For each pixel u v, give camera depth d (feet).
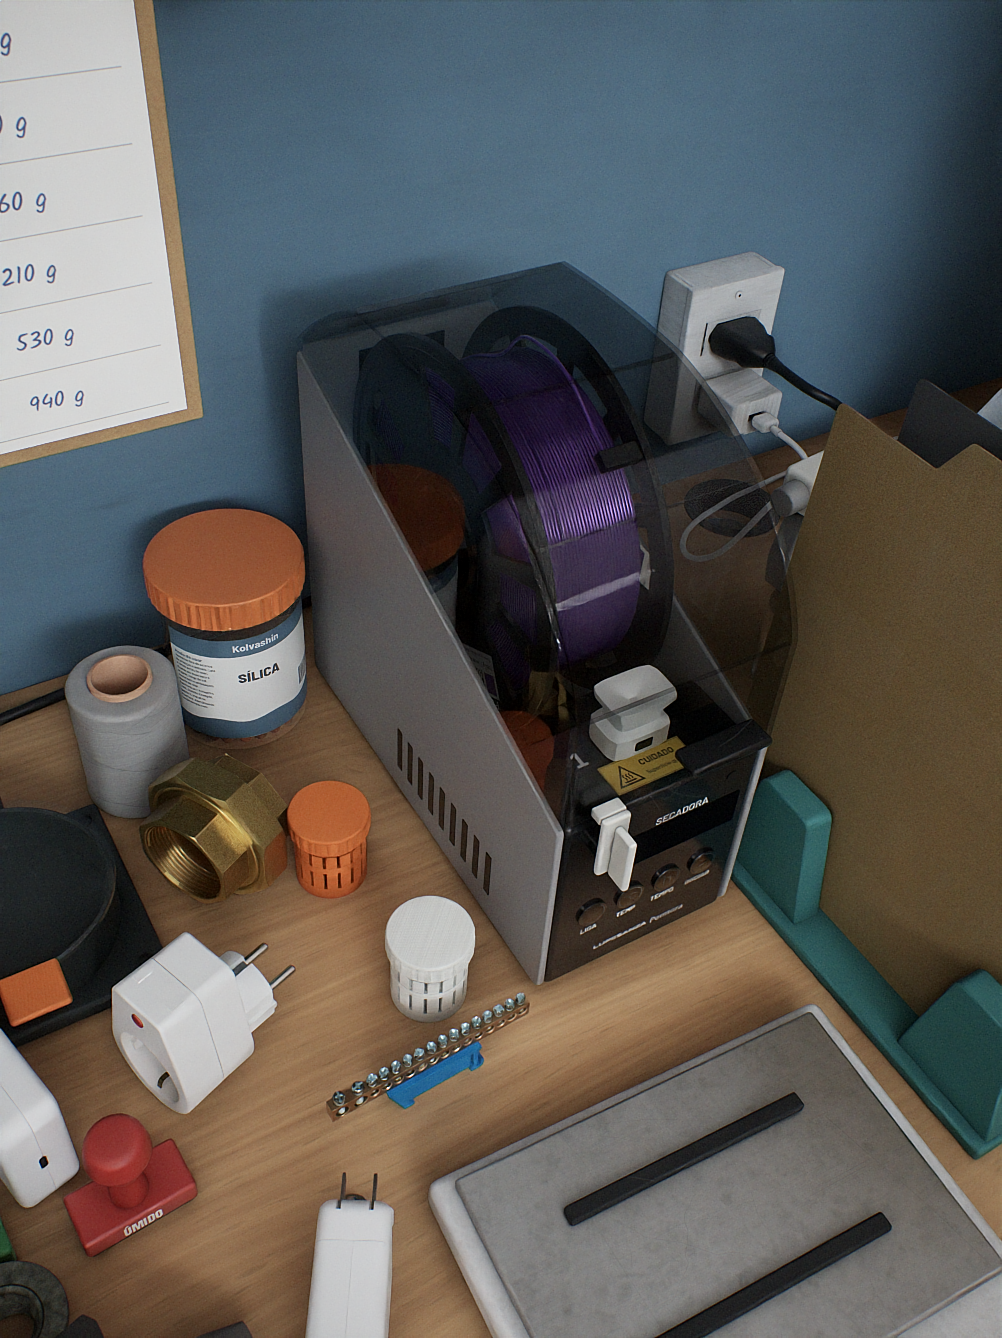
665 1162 1.801
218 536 2.341
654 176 2.588
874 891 2.094
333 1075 1.987
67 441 1.381
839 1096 1.904
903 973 2.088
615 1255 1.719
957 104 2.902
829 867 2.179
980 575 1.716
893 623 1.883
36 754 2.437
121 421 1.396
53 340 1.300
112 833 2.309
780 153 2.722
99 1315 1.717
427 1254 1.797
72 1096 1.941
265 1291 1.750
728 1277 1.705
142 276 1.306
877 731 1.979
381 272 2.399
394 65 2.160
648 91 2.453
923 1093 1.994
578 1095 1.984
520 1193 1.774
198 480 2.479
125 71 1.176
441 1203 1.780
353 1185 1.863
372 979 2.116
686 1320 1.650
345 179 2.244
